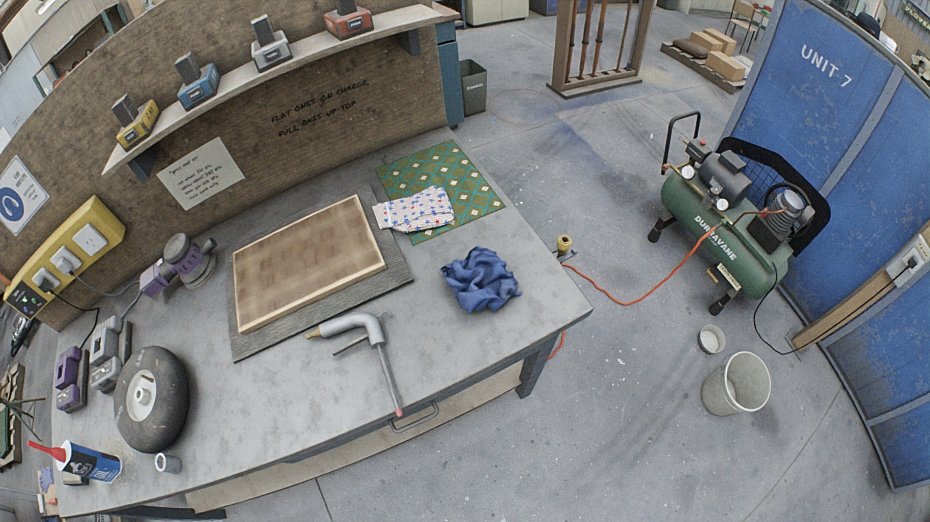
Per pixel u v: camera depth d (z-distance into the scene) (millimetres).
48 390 1308
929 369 575
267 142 759
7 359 1389
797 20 811
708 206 1313
